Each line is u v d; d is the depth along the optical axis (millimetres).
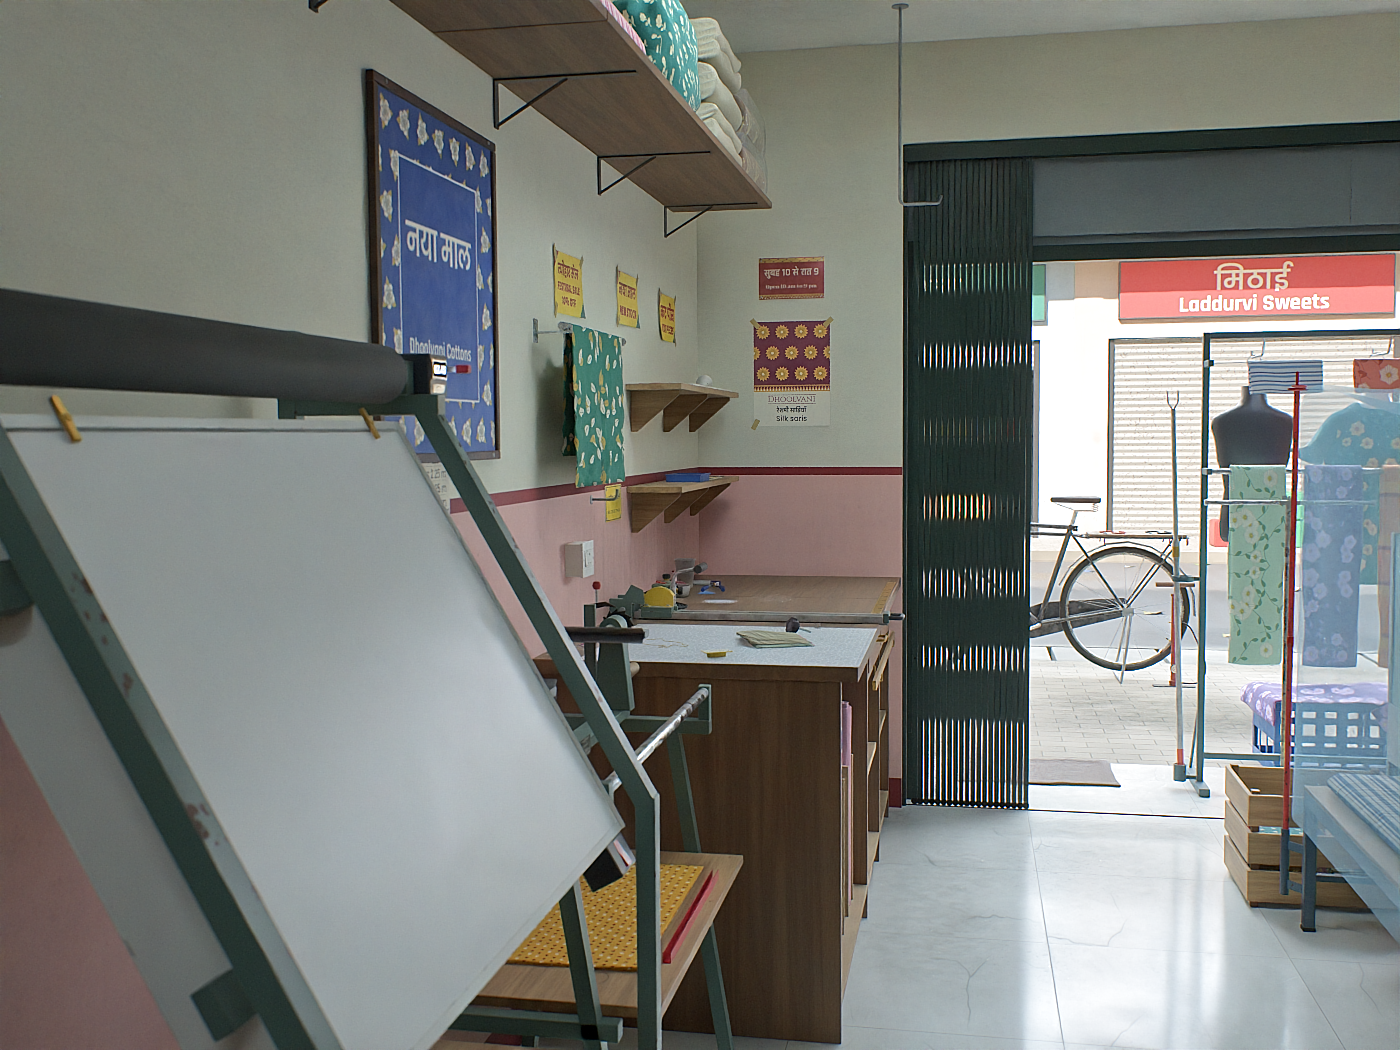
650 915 1853
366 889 1199
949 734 4968
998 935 3715
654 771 3102
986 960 3540
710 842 3087
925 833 4666
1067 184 4836
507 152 2952
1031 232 4803
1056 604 7675
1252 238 4774
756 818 3063
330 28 2132
